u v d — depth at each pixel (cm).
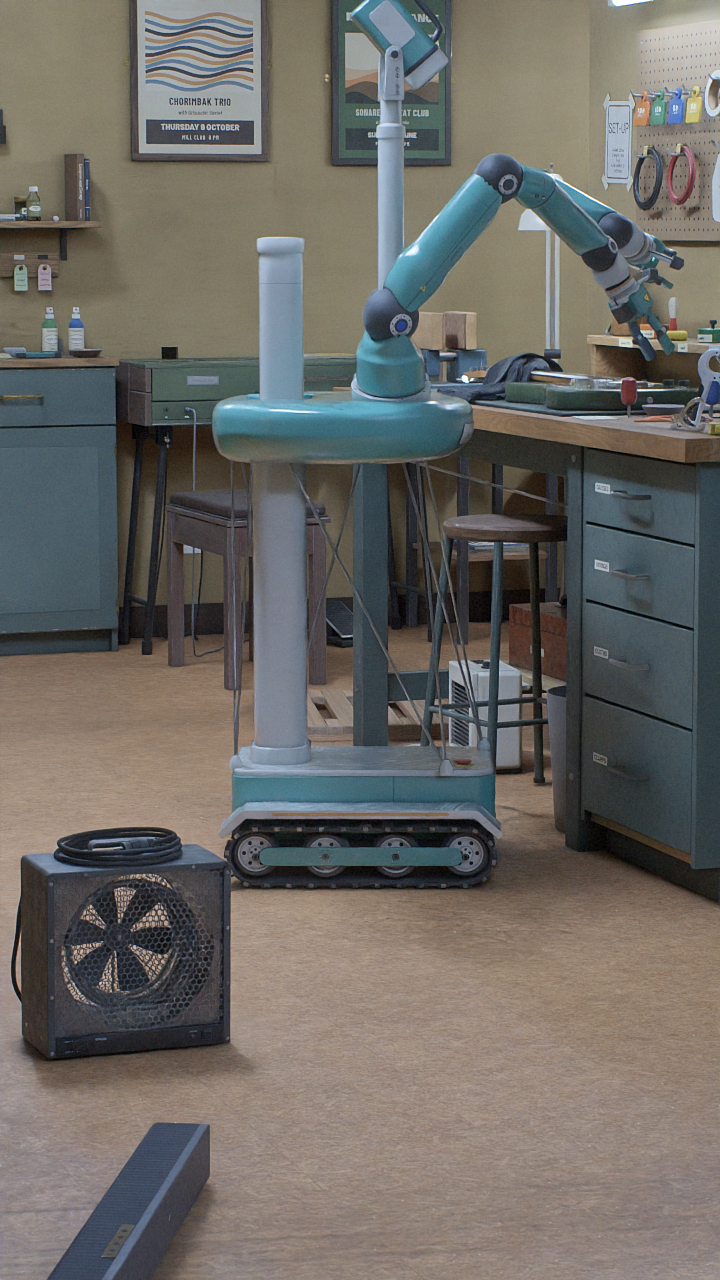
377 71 988.7
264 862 612.2
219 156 974.4
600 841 648.9
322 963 550.5
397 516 1011.6
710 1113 457.2
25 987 496.5
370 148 991.1
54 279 963.3
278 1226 405.9
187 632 991.8
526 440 667.2
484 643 971.7
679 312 741.3
